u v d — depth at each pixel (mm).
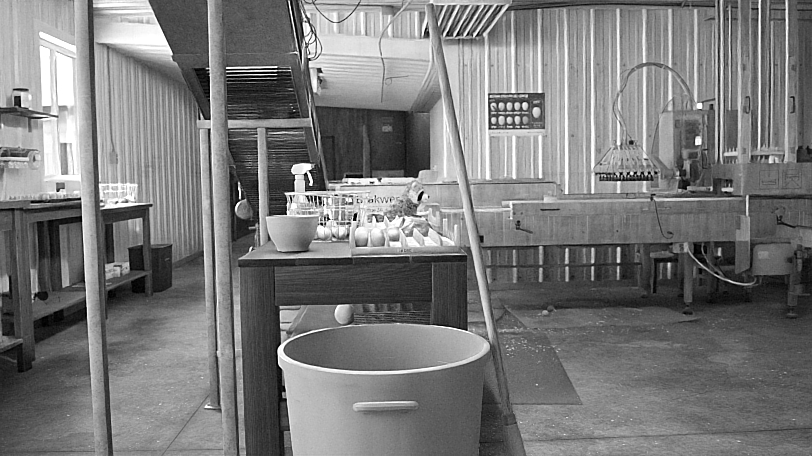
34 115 4575
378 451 1496
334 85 8239
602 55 6076
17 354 3656
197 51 2561
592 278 6197
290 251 2148
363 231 2190
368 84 7872
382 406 1422
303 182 2897
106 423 1804
